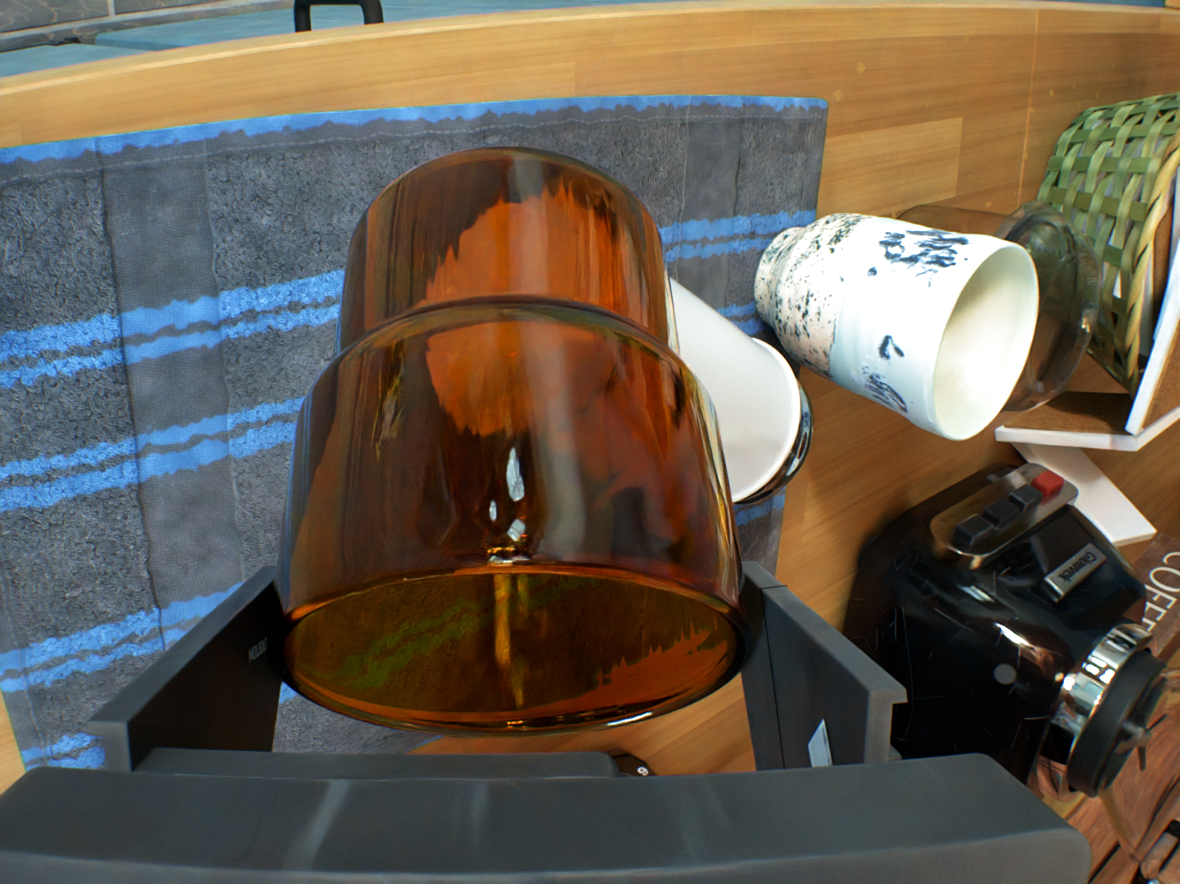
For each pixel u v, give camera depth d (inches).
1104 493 25.46
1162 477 36.86
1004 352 15.32
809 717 5.19
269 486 12.01
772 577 6.63
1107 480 26.57
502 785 3.53
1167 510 39.13
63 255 9.51
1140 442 21.57
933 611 20.39
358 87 11.14
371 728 14.34
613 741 18.60
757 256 16.21
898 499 22.44
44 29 38.08
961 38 18.22
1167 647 33.50
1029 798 3.27
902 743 21.64
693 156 14.60
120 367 10.29
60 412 10.01
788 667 5.62
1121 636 20.14
